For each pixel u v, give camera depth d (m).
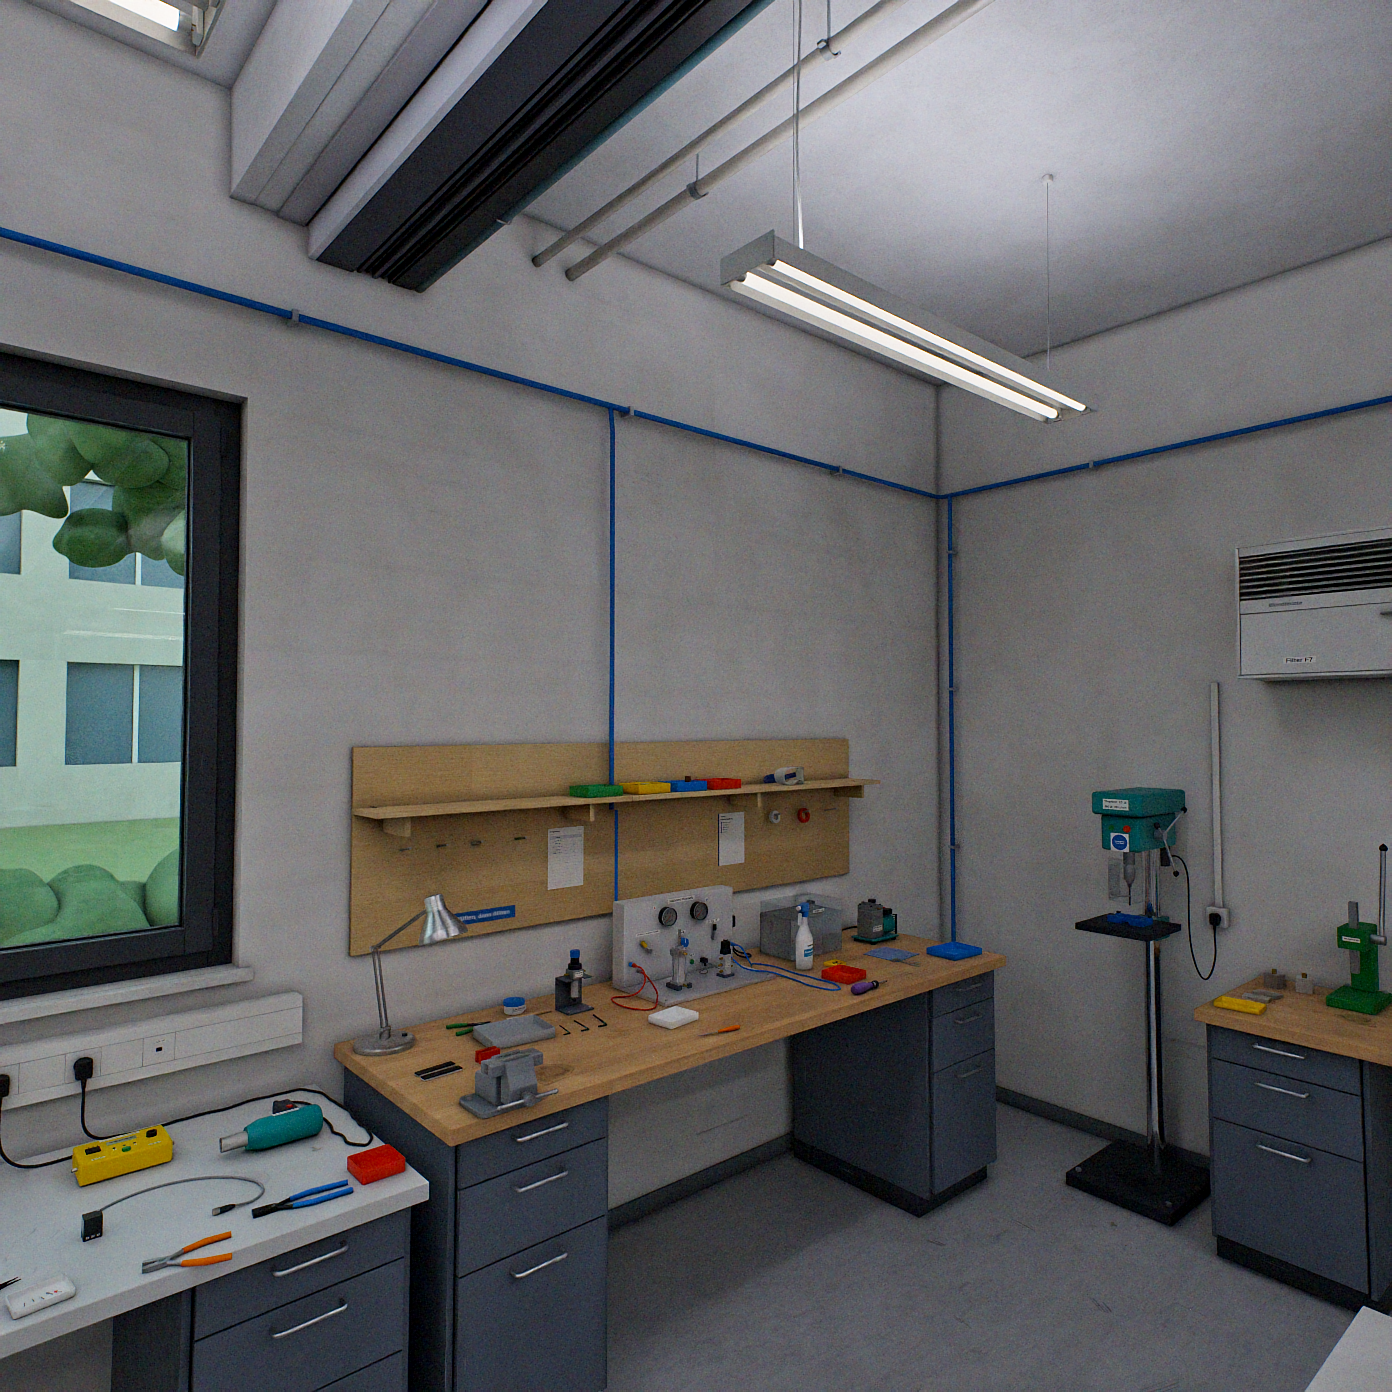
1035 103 2.633
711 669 3.723
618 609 3.422
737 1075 3.765
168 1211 1.958
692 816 3.614
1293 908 3.550
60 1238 1.862
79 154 2.348
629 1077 2.445
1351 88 2.589
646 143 2.806
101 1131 2.328
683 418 3.655
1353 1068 2.860
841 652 4.261
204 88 2.542
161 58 2.469
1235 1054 3.106
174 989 2.408
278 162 2.413
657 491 3.559
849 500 4.325
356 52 2.024
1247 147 2.843
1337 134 2.787
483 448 3.070
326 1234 1.925
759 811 3.859
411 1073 2.446
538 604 3.195
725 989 3.186
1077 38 2.389
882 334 2.452
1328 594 3.229
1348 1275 2.865
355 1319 1.993
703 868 3.646
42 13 2.308
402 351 2.893
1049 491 4.332
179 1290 1.748
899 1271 3.083
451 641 2.977
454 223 2.526
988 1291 2.980
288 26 2.199
